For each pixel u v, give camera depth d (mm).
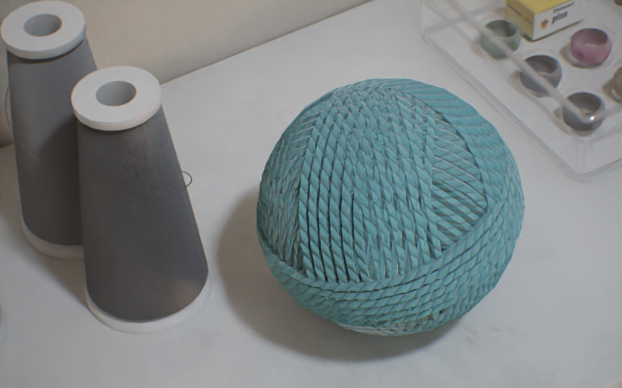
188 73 633
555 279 532
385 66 629
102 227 491
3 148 597
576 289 527
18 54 493
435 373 501
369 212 458
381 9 660
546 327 514
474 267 469
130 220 486
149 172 478
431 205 458
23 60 496
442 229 461
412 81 496
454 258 464
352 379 500
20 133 519
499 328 515
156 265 501
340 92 492
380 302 466
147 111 464
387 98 477
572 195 564
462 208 463
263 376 502
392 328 481
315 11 652
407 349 509
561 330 513
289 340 514
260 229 496
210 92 620
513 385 496
